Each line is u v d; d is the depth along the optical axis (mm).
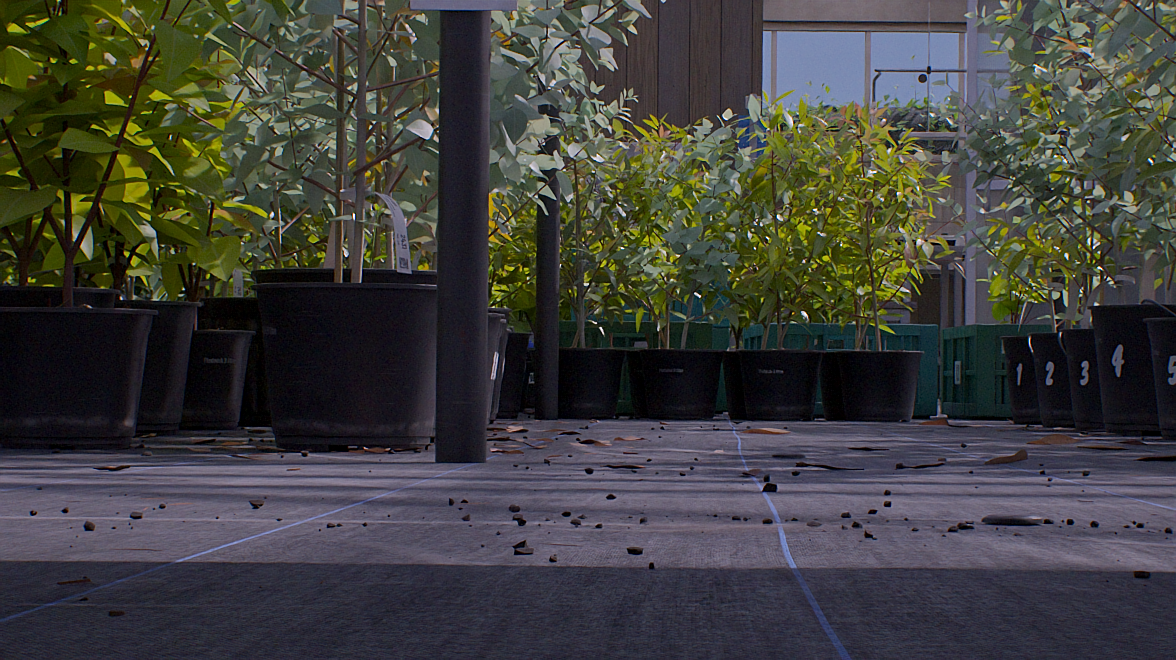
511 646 766
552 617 864
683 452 2972
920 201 5948
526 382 6860
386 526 1403
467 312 2531
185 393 4073
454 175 2534
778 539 1316
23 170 2925
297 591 960
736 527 1425
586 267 5767
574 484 2005
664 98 13053
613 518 1505
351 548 1209
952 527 1391
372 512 1556
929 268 16623
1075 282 5277
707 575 1064
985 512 1627
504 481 2052
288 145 3072
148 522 1424
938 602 928
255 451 2874
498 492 1849
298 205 4586
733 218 5698
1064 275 5597
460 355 2530
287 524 1415
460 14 2535
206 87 4032
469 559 1142
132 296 4607
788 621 856
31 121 2901
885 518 1528
